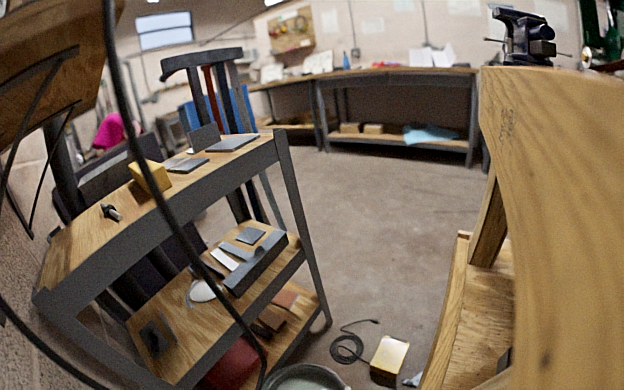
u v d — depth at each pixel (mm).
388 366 573
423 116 2357
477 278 481
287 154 460
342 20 2176
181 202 278
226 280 442
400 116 2506
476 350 325
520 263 111
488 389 126
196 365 301
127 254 209
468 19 1507
